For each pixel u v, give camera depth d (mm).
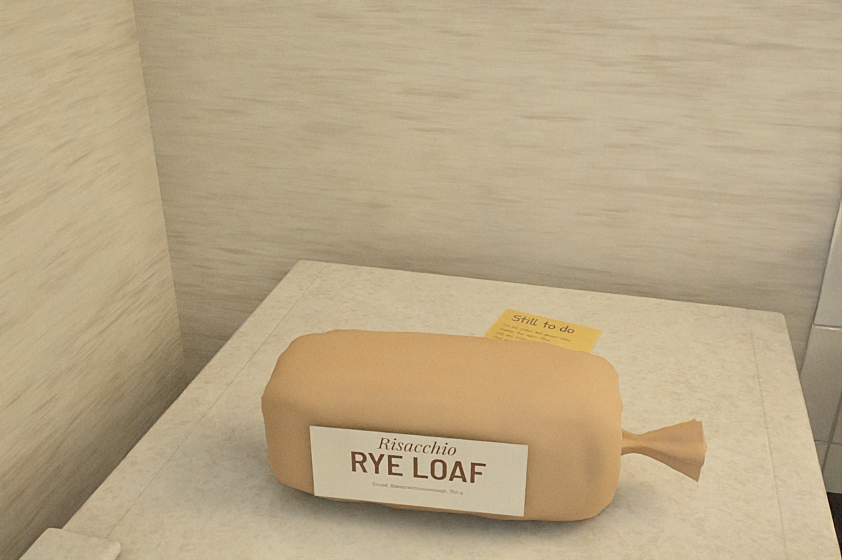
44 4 863
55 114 898
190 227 1127
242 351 863
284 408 618
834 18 830
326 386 614
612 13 879
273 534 635
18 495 909
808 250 933
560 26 898
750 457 710
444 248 1045
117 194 1023
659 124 916
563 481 601
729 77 877
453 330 897
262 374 826
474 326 904
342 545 625
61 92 904
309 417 611
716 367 831
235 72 1015
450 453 597
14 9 823
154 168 1095
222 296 1163
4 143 830
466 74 945
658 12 868
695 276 979
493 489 606
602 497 612
